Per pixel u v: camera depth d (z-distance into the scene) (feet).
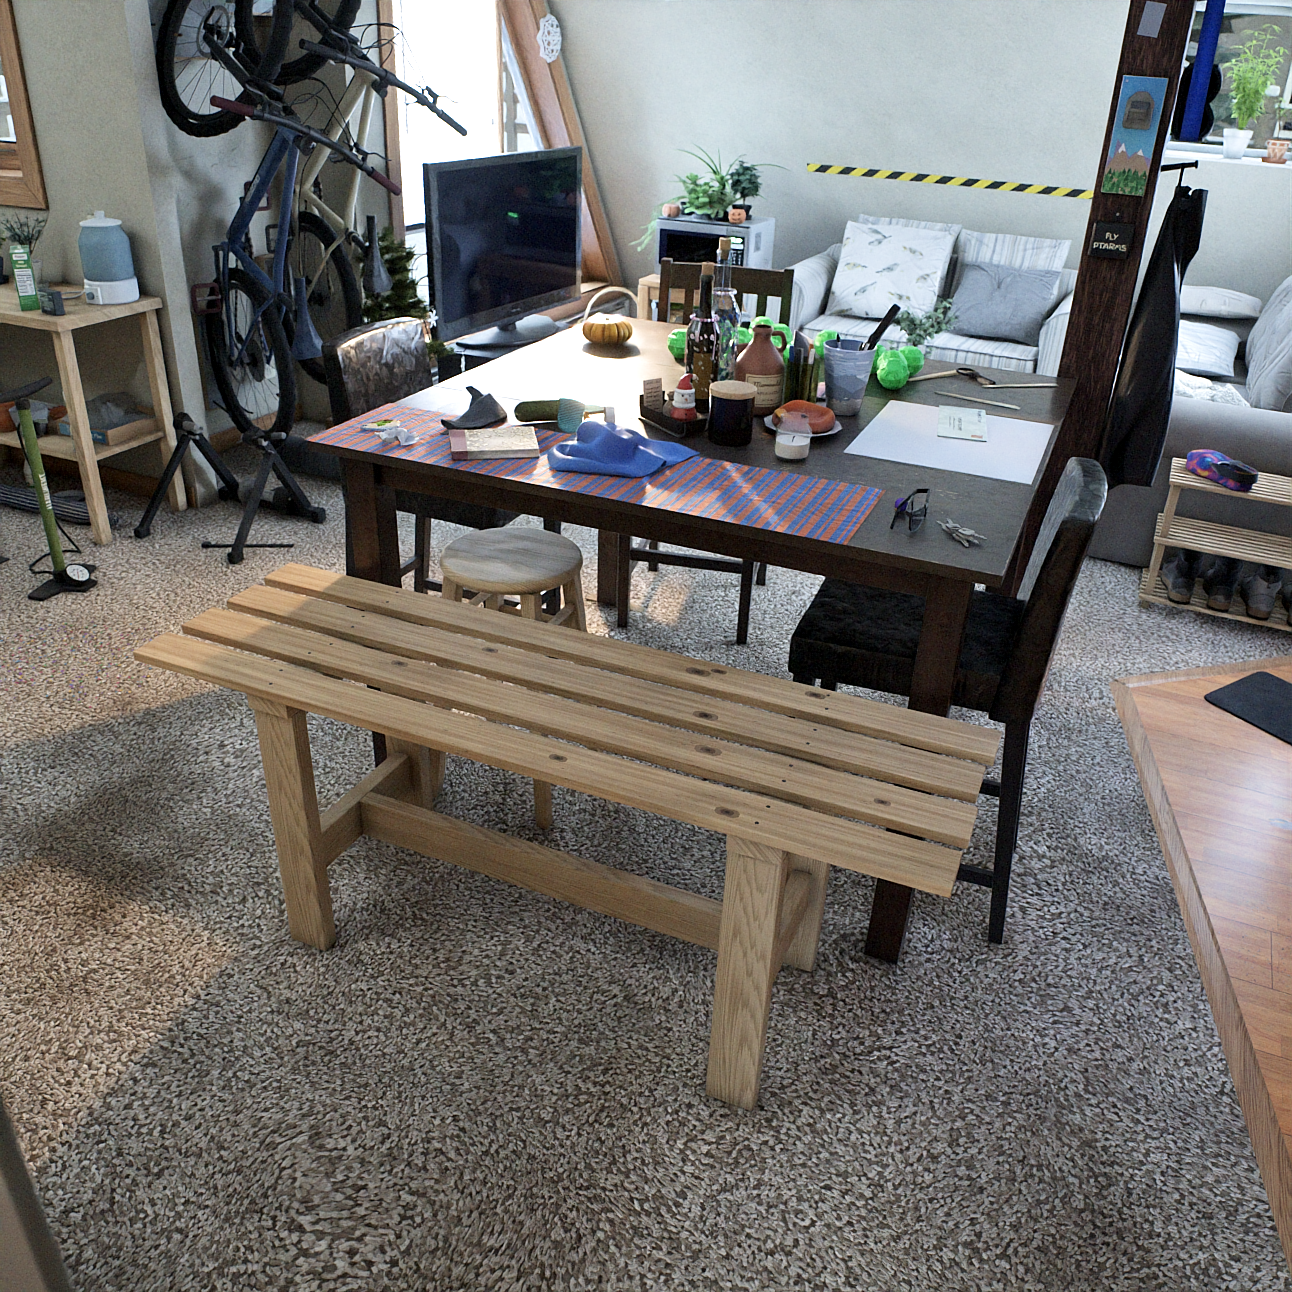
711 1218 5.770
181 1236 5.552
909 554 6.002
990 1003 7.161
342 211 15.424
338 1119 6.220
